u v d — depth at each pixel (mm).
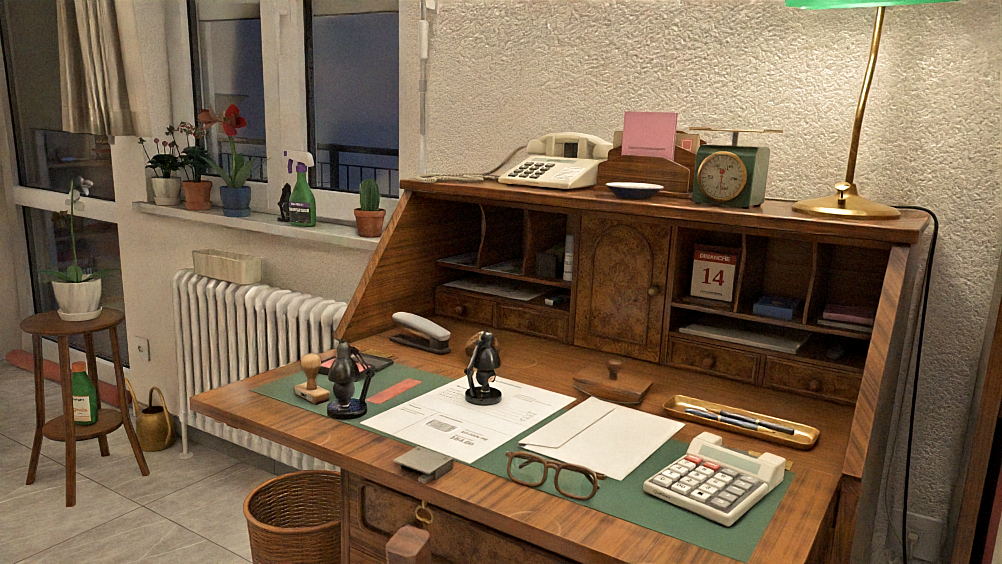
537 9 1663
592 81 1620
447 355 1422
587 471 900
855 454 977
